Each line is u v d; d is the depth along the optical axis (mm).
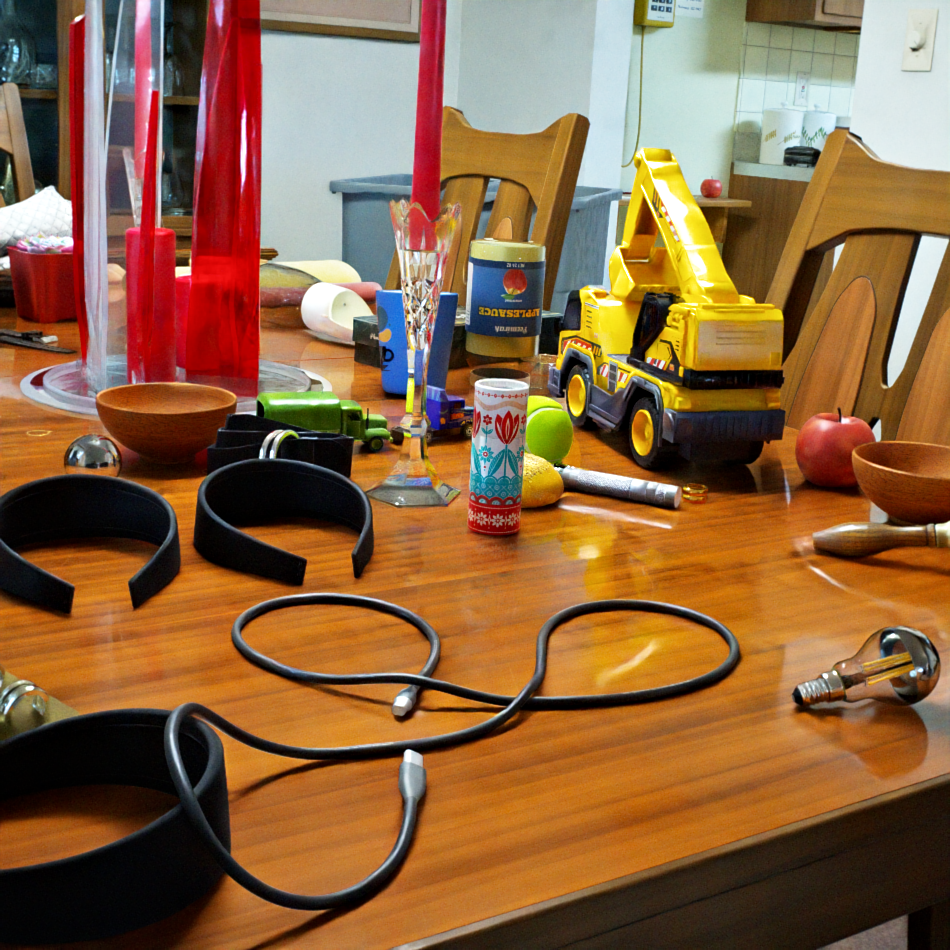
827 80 4716
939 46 2547
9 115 2631
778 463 1272
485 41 3769
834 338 1476
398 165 3864
